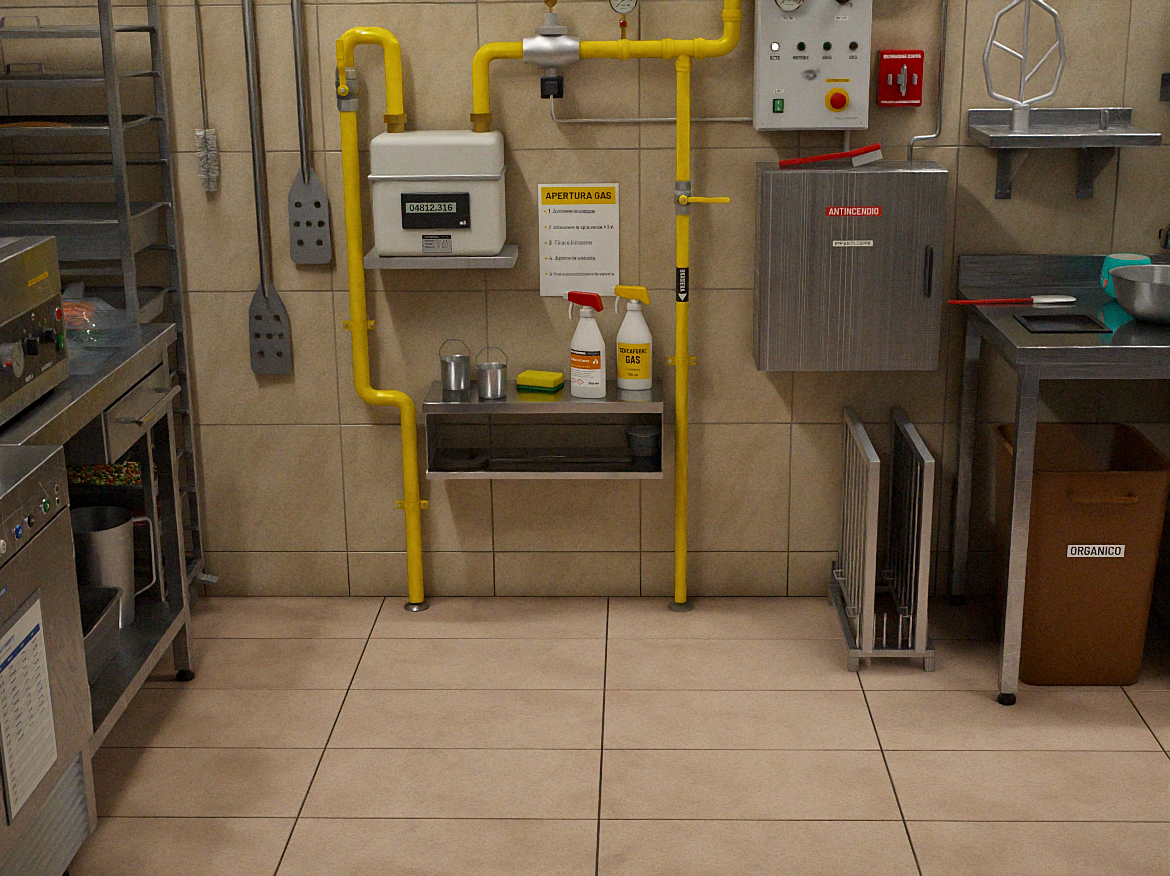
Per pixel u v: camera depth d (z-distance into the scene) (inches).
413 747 143.69
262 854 126.61
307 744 144.47
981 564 175.09
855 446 161.62
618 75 161.65
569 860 125.26
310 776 138.75
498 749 143.14
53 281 124.86
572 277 167.42
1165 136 161.77
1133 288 146.68
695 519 174.60
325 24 161.08
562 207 165.41
